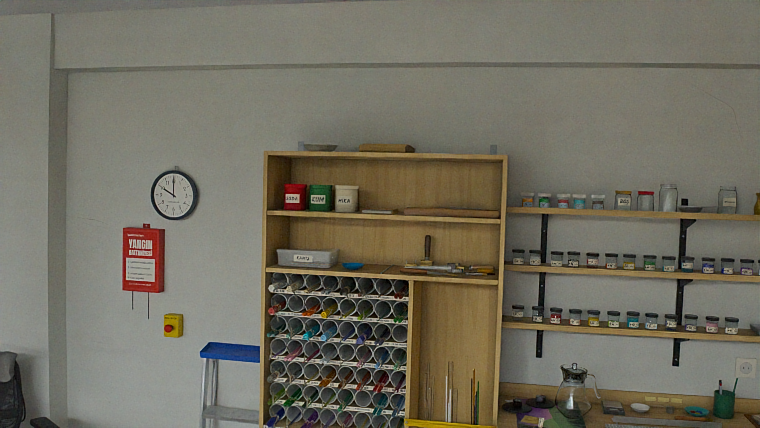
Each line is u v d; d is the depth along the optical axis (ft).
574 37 8.649
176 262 10.302
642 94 8.864
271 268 8.860
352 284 9.042
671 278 8.884
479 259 9.306
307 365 9.192
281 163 9.359
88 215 10.578
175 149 10.230
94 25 10.012
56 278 10.465
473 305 9.348
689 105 8.750
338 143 9.717
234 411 9.907
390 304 8.783
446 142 9.409
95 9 9.855
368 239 9.606
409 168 9.448
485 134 9.298
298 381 9.053
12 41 10.222
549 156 9.139
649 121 8.860
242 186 10.036
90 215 10.571
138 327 10.480
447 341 9.440
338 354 9.256
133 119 10.352
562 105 9.077
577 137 9.055
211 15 9.628
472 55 8.918
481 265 9.140
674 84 8.777
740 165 8.652
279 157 9.266
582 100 9.022
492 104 9.262
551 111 9.109
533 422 8.238
